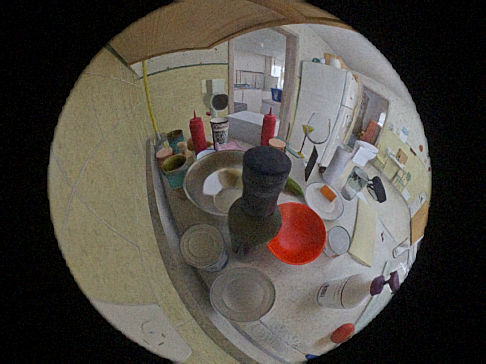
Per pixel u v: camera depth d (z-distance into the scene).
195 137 0.423
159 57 0.430
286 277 0.216
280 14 0.053
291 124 1.752
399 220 0.940
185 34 0.128
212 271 0.213
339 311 0.110
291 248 0.259
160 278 0.111
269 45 1.684
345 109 0.968
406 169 1.059
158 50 0.173
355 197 0.369
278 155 0.087
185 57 0.541
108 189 0.091
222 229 0.305
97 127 0.074
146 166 0.319
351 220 0.302
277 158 0.085
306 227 0.287
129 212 0.129
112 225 0.077
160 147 0.425
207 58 0.631
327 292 0.135
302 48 0.839
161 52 0.200
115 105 0.131
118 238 0.077
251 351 0.058
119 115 0.157
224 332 0.087
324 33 0.498
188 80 0.695
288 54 0.955
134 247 0.099
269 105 1.966
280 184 0.082
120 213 0.103
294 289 0.192
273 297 0.115
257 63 2.948
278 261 0.246
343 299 0.085
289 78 1.210
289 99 1.411
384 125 1.413
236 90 2.677
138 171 0.237
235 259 0.252
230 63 0.739
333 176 0.385
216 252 0.169
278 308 0.163
